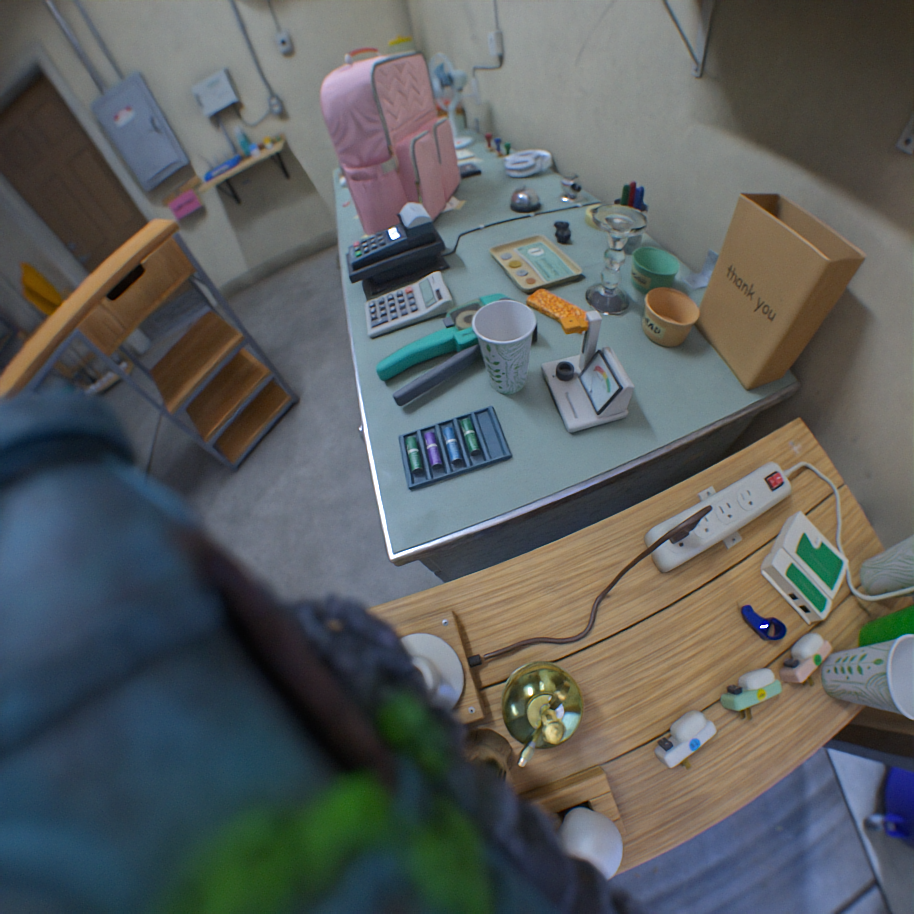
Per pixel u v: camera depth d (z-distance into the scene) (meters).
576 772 0.275
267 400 1.598
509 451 0.440
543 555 0.397
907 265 0.203
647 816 0.235
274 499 1.387
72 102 0.901
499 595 0.384
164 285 0.877
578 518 0.595
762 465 0.390
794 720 0.238
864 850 0.397
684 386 0.449
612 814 0.226
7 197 1.024
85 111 0.976
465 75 0.918
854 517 0.320
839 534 0.313
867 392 0.307
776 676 0.269
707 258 0.530
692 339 0.488
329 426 1.521
